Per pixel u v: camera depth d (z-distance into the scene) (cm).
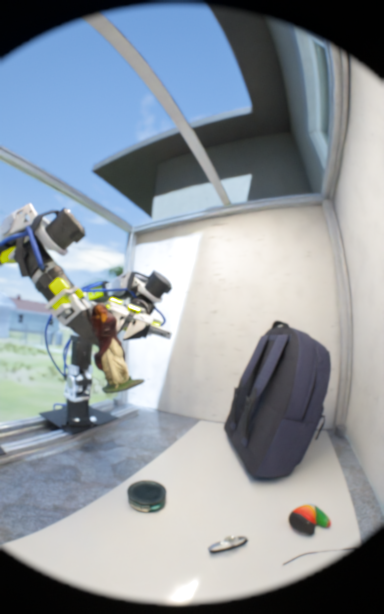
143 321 47.5
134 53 26.5
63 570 11.3
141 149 190.7
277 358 50.0
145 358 106.3
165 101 42.1
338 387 64.2
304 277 78.0
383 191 30.4
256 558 16.7
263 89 108.7
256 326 84.7
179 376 97.2
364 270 50.4
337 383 65.9
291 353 47.3
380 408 34.4
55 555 14.1
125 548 19.9
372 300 45.8
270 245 86.0
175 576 14.3
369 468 30.1
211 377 89.8
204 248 100.6
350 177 46.4
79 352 69.2
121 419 79.4
